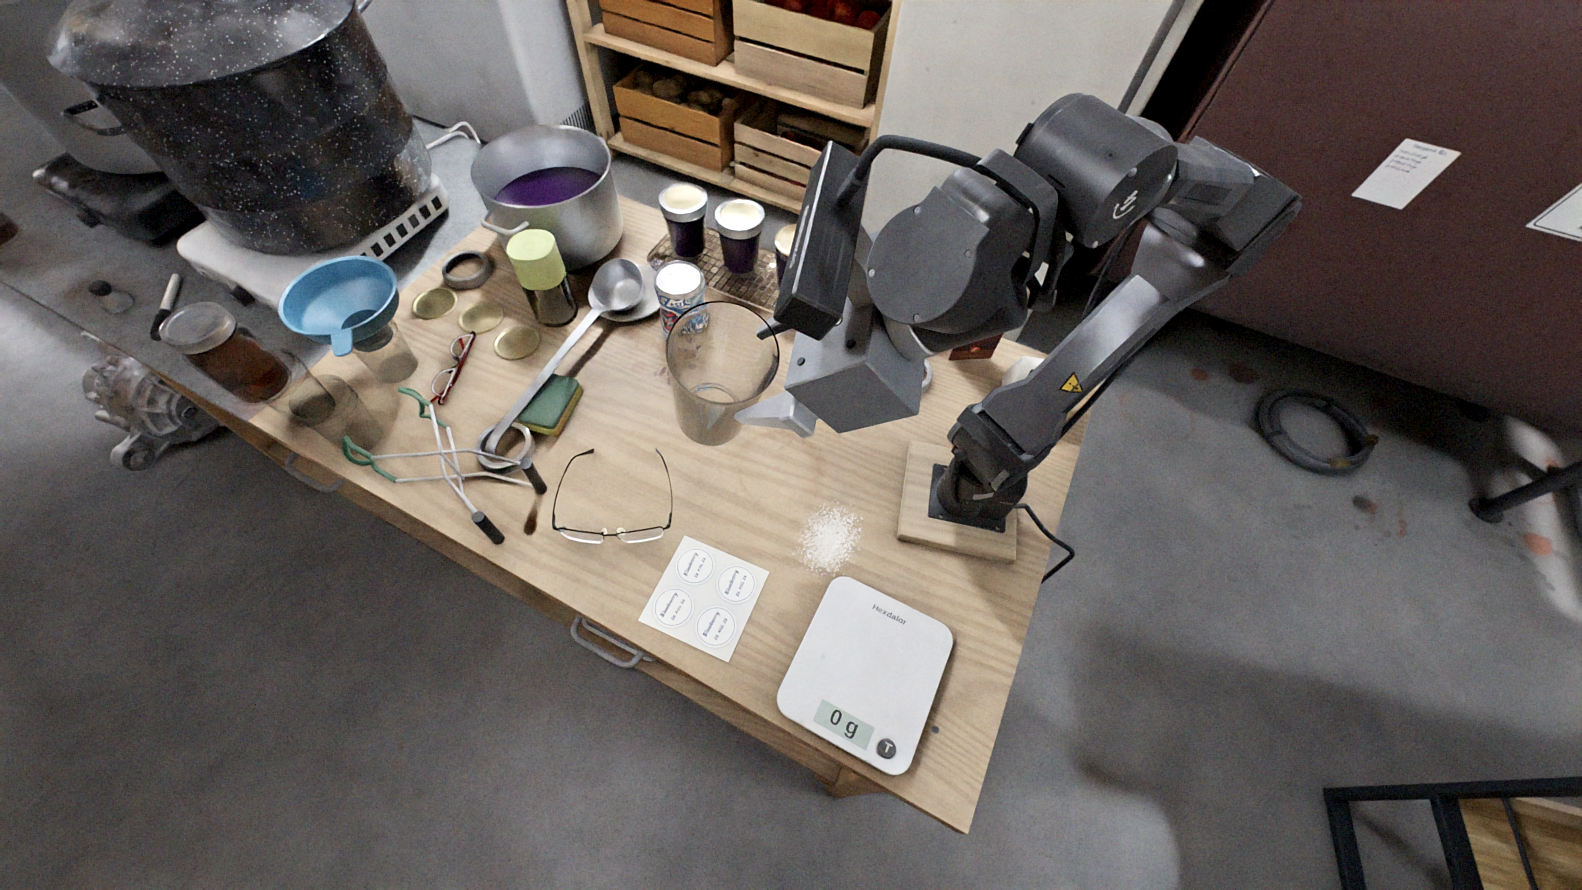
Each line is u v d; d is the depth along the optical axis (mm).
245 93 700
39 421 1827
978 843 1308
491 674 1471
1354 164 1185
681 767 1374
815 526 756
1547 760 1412
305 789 1338
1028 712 1447
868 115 1895
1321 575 1641
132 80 661
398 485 776
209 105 695
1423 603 1605
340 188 827
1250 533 1703
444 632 1521
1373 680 1500
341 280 798
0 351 1964
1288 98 1157
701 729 1415
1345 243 1293
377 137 839
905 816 1331
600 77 2293
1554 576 1652
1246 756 1406
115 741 1381
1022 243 296
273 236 843
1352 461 1762
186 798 1325
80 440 1795
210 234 914
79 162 1000
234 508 1689
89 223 961
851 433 830
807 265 312
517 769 1366
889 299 304
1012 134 1504
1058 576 1627
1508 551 1688
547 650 1503
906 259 297
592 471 792
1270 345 2074
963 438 654
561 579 715
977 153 1580
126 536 1640
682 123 2274
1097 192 286
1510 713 1465
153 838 1286
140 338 896
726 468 798
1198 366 2019
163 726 1399
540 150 983
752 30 1874
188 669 1465
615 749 1390
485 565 1388
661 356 895
